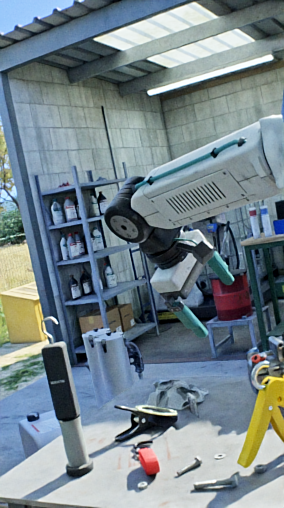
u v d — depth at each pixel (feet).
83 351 18.760
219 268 3.459
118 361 10.193
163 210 2.835
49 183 19.092
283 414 4.457
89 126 21.420
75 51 18.933
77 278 19.730
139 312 22.755
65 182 19.814
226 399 5.026
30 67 18.972
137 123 24.424
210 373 15.261
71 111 20.592
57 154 19.627
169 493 3.603
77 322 19.442
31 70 18.998
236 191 2.502
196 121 25.800
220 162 2.429
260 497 3.340
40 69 19.401
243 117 24.766
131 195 3.004
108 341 10.140
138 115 24.578
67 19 16.254
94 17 15.887
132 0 15.277
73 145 20.451
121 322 20.138
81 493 3.832
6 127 17.943
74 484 3.983
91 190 20.985
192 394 5.060
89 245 17.949
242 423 4.448
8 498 3.971
